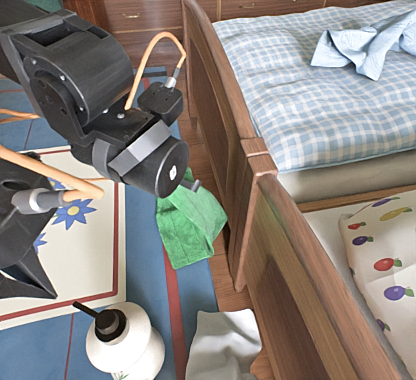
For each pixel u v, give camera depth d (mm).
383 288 400
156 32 2236
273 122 754
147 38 2255
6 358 411
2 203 130
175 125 746
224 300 997
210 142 1023
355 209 657
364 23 1114
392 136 714
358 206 669
